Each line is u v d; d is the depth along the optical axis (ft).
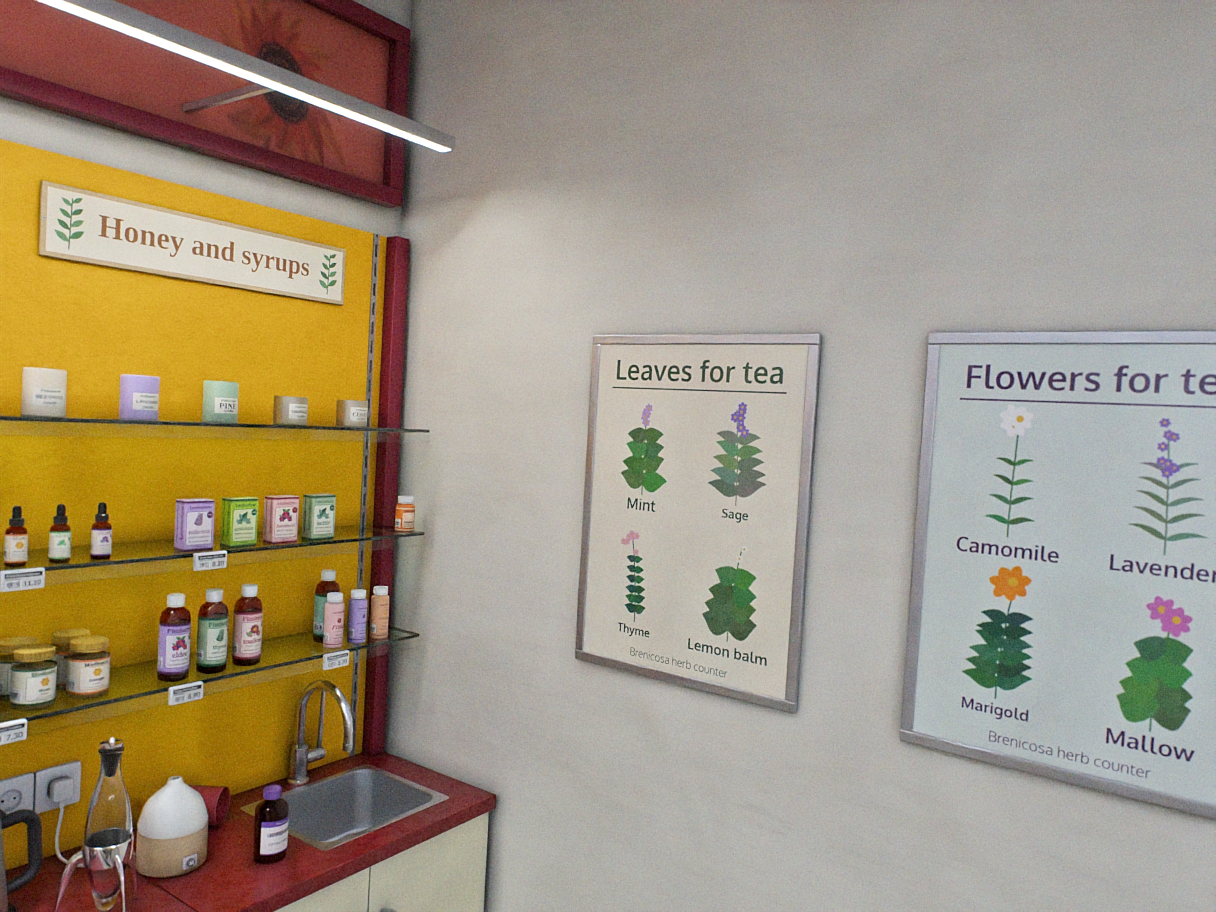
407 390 7.980
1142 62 4.741
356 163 7.524
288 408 6.573
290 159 6.907
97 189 5.870
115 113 5.847
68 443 5.833
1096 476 4.828
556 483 7.005
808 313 5.811
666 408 6.386
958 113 5.278
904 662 5.451
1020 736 5.042
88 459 5.940
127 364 6.103
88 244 5.824
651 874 6.492
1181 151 4.640
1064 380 4.918
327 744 7.678
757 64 6.024
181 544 5.908
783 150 5.914
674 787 6.383
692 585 6.261
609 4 6.725
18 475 5.609
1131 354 4.735
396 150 7.732
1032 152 5.047
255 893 5.616
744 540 6.031
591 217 6.816
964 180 5.257
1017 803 5.084
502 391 7.331
